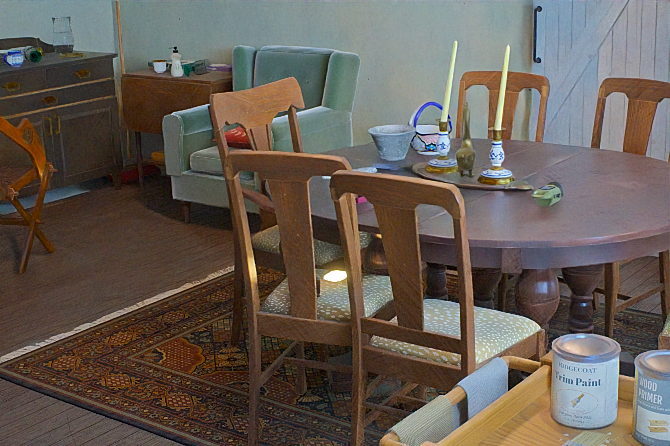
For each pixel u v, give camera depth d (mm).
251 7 6550
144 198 6730
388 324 3067
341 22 6180
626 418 1799
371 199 2890
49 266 5464
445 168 3785
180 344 4401
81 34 7105
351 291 3085
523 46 5537
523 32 5518
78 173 6652
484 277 3760
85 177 6691
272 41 6514
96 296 5008
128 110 6782
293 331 3396
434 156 4116
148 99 6651
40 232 5557
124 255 5605
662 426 1677
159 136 7262
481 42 5675
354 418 3186
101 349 4369
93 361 4254
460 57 5772
